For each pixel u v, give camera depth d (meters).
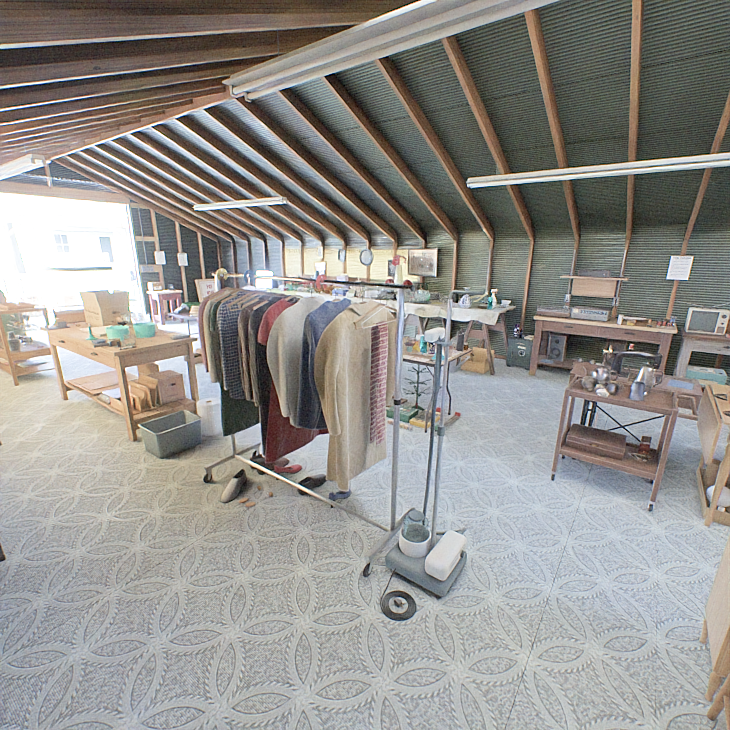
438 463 1.980
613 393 2.796
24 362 5.493
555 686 1.602
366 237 7.468
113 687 1.578
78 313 4.447
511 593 2.037
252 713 1.495
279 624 1.852
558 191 4.724
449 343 1.801
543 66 2.967
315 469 3.165
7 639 1.765
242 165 5.757
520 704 1.537
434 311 6.063
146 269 8.925
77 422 3.958
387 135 4.428
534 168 4.399
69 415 4.120
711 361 5.020
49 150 6.286
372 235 7.501
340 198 6.317
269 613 1.907
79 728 1.442
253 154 5.565
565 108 3.457
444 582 1.982
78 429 3.806
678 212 4.575
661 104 3.192
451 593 2.032
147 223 8.891
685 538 2.448
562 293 5.849
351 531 2.471
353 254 7.914
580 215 5.145
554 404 4.591
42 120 2.989
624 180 4.238
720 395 2.766
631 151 3.590
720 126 3.099
